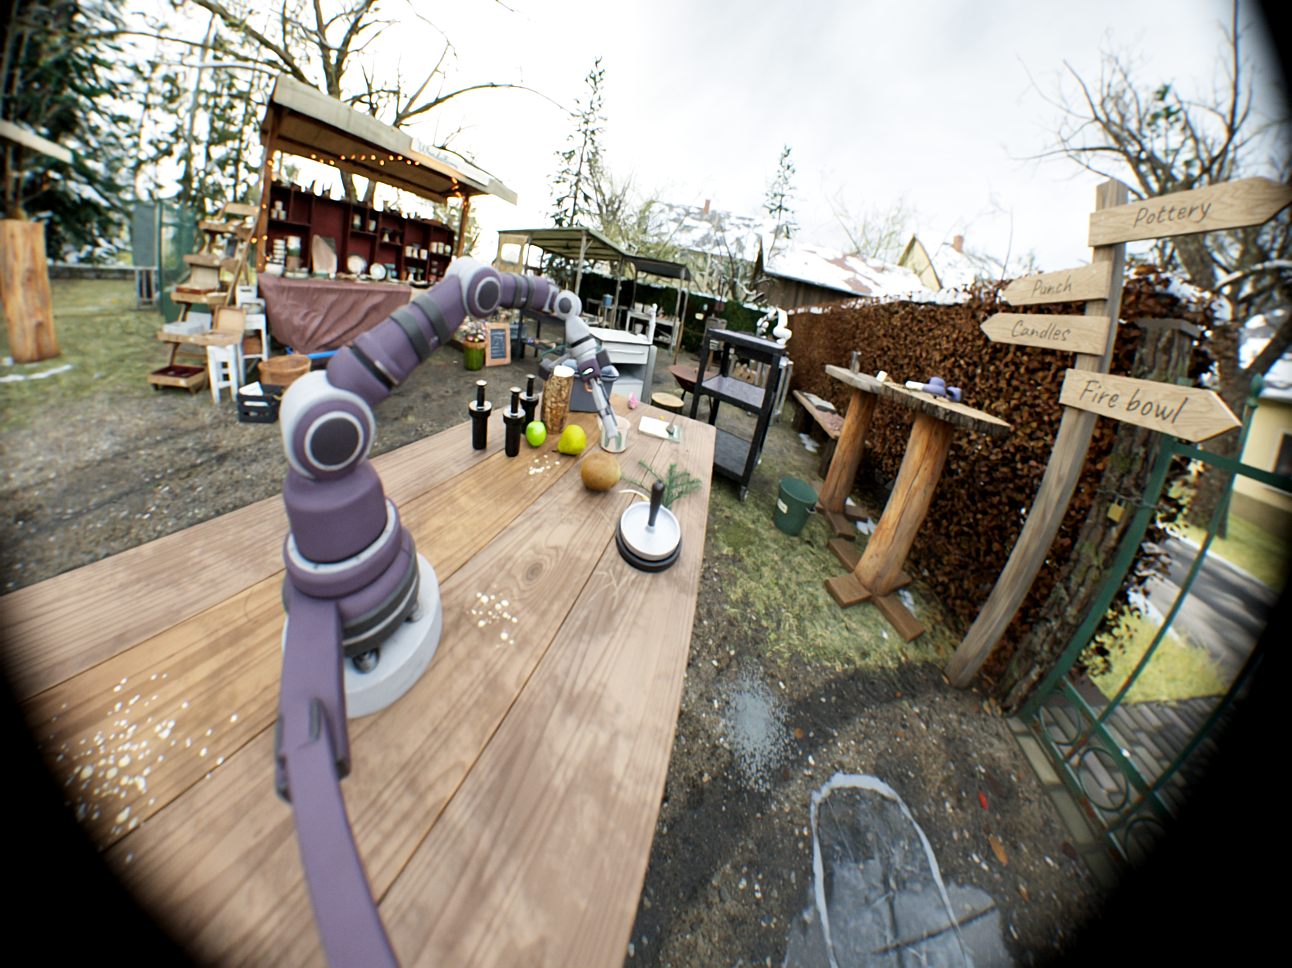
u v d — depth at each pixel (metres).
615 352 1.826
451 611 0.260
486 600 0.289
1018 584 0.476
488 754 0.148
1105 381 0.330
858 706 0.589
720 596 1.074
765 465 2.363
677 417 1.066
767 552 1.357
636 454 0.746
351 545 0.157
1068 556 0.438
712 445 0.884
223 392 1.107
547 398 0.733
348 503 0.157
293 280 1.535
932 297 1.581
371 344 0.184
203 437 0.767
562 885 0.079
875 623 0.890
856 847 0.253
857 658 0.757
